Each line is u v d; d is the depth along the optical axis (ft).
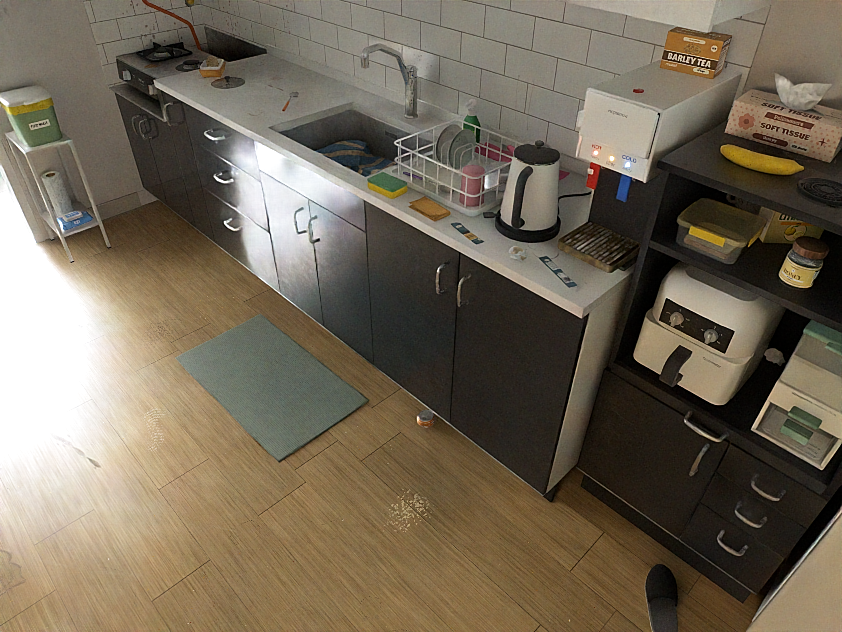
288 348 8.360
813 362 4.119
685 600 5.692
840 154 4.249
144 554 5.972
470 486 6.673
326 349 8.383
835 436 4.607
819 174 3.982
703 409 4.857
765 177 3.926
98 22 9.479
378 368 7.584
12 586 5.675
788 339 5.473
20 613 5.478
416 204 5.688
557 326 4.941
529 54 6.145
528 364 5.425
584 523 6.330
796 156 4.201
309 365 8.103
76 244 10.381
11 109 8.387
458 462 6.924
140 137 10.198
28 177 9.835
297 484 6.656
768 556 4.938
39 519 6.244
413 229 5.770
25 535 6.096
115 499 6.457
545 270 4.946
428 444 7.121
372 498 6.534
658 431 5.220
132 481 6.641
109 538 6.098
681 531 5.559
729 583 5.676
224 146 7.964
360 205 6.244
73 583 5.718
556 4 5.681
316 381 7.881
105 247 10.318
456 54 6.837
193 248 10.326
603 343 5.274
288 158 6.754
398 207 5.726
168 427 7.251
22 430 7.166
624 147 4.303
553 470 6.014
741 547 5.110
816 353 4.198
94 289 9.379
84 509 6.352
